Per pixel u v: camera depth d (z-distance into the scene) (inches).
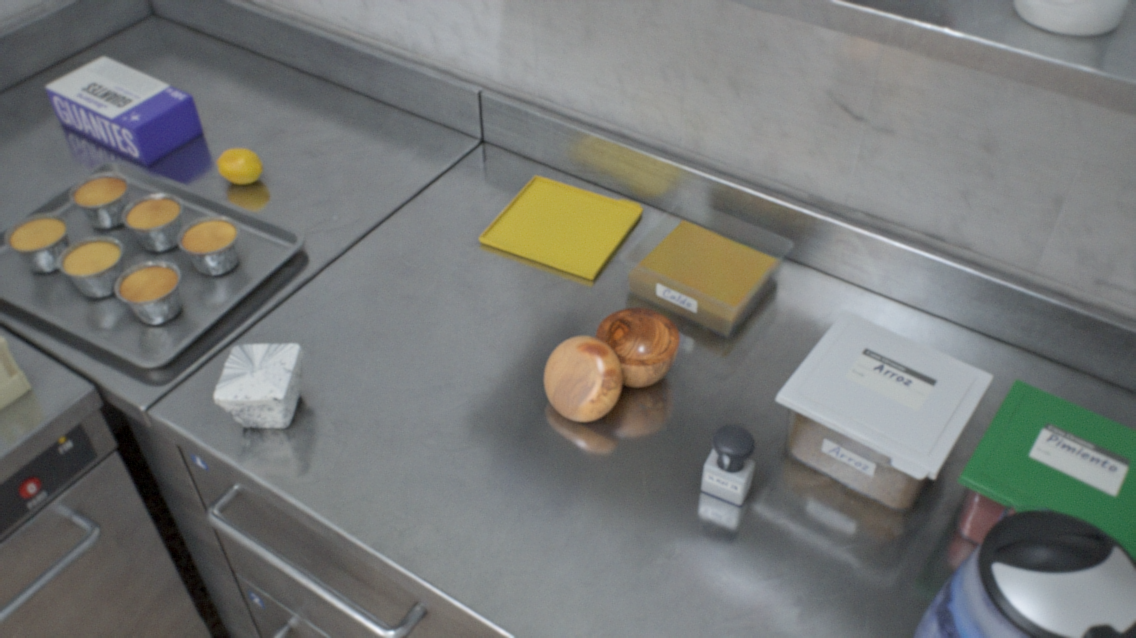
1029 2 35.25
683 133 56.84
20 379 48.87
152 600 60.96
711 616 40.58
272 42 70.75
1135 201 44.82
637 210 59.02
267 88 69.24
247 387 45.86
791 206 53.90
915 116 48.32
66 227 55.38
